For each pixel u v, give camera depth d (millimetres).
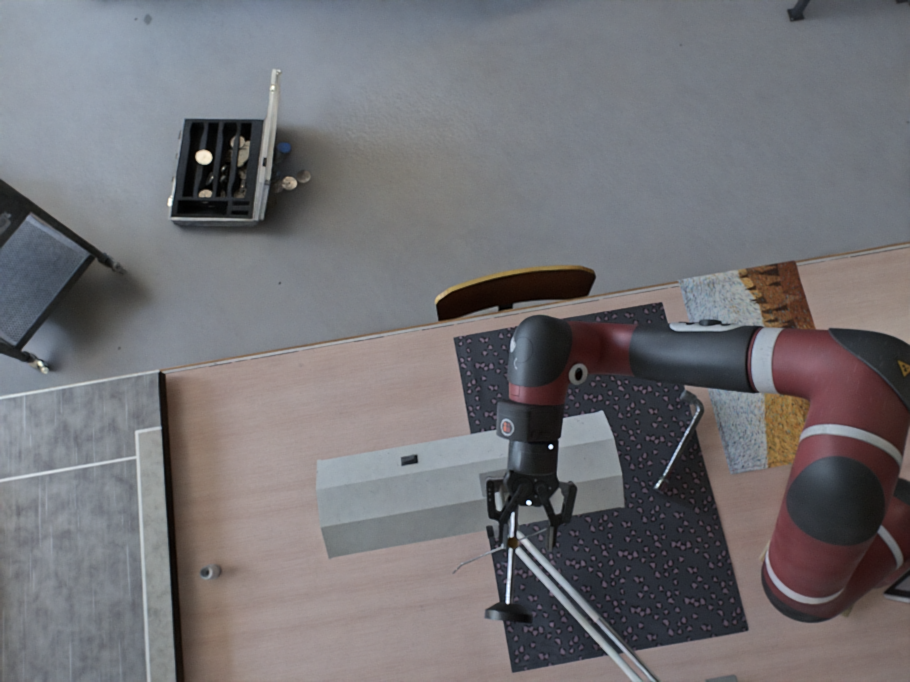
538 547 1445
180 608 1435
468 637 1404
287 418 1531
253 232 2475
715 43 2622
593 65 2612
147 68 2665
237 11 2721
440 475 1263
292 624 1420
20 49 2704
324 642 1410
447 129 2560
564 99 2578
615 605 1411
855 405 786
